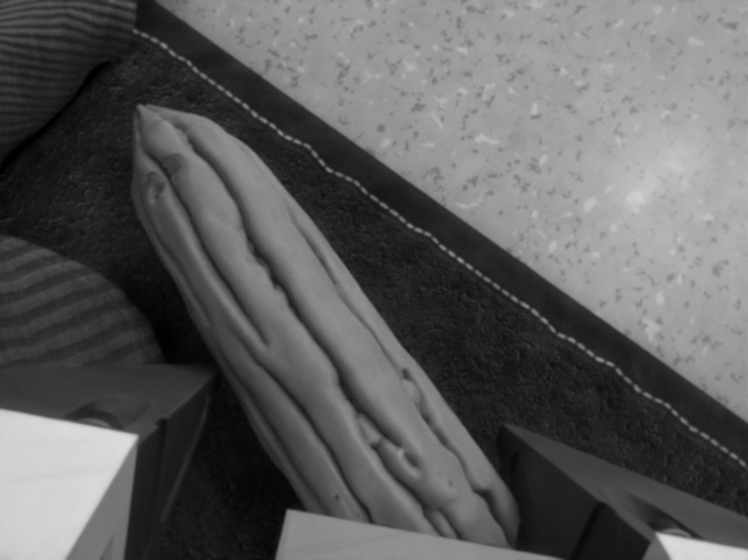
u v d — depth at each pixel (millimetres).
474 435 156
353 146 165
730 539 88
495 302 160
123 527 75
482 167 169
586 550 96
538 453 120
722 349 163
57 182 162
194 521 152
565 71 173
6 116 149
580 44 174
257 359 121
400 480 117
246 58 172
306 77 171
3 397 81
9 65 147
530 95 172
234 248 124
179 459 106
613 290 165
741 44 175
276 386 121
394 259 161
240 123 165
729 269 166
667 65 174
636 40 175
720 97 173
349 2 175
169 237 128
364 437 118
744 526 97
